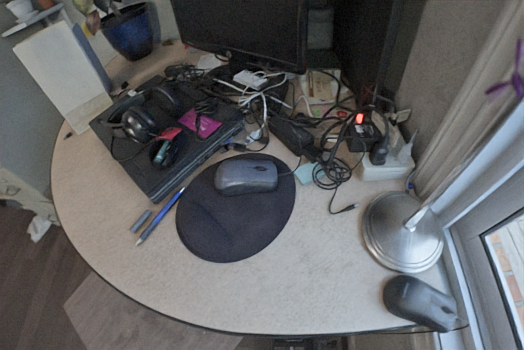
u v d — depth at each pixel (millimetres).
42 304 938
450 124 284
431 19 303
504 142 222
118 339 853
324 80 567
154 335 870
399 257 306
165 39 959
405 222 322
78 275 1046
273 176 402
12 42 662
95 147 538
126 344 841
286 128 463
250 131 510
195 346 844
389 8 303
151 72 757
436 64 315
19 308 915
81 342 835
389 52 358
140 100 518
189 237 358
